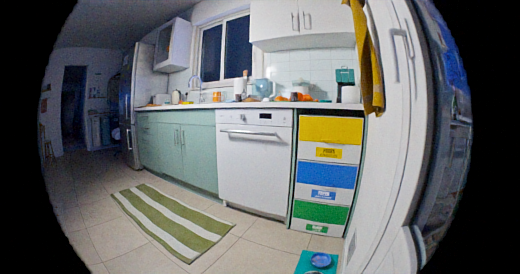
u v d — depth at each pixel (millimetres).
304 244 926
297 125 1054
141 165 2073
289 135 1035
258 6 1303
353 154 876
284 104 1000
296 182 1069
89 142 2704
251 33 1364
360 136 849
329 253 805
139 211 1140
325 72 1419
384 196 397
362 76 566
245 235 1045
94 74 2663
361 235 539
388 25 336
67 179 1171
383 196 407
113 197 1231
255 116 1126
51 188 678
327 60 1396
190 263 725
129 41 2855
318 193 989
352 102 841
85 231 599
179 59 2018
